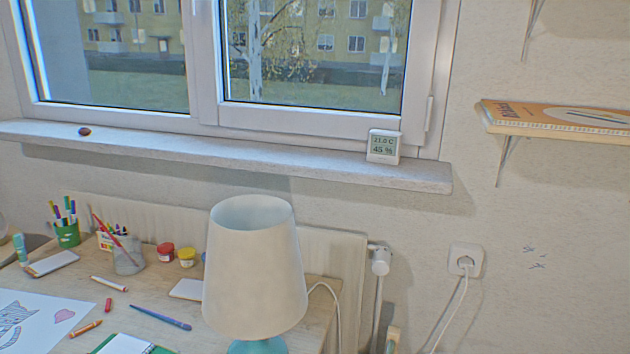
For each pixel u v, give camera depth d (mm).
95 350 812
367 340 1223
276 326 671
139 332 866
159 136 1112
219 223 736
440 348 1162
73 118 1227
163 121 1142
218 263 649
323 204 1098
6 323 875
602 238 930
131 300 964
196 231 1173
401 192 1025
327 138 1027
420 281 1101
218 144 1054
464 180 970
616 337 1006
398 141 912
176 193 1221
